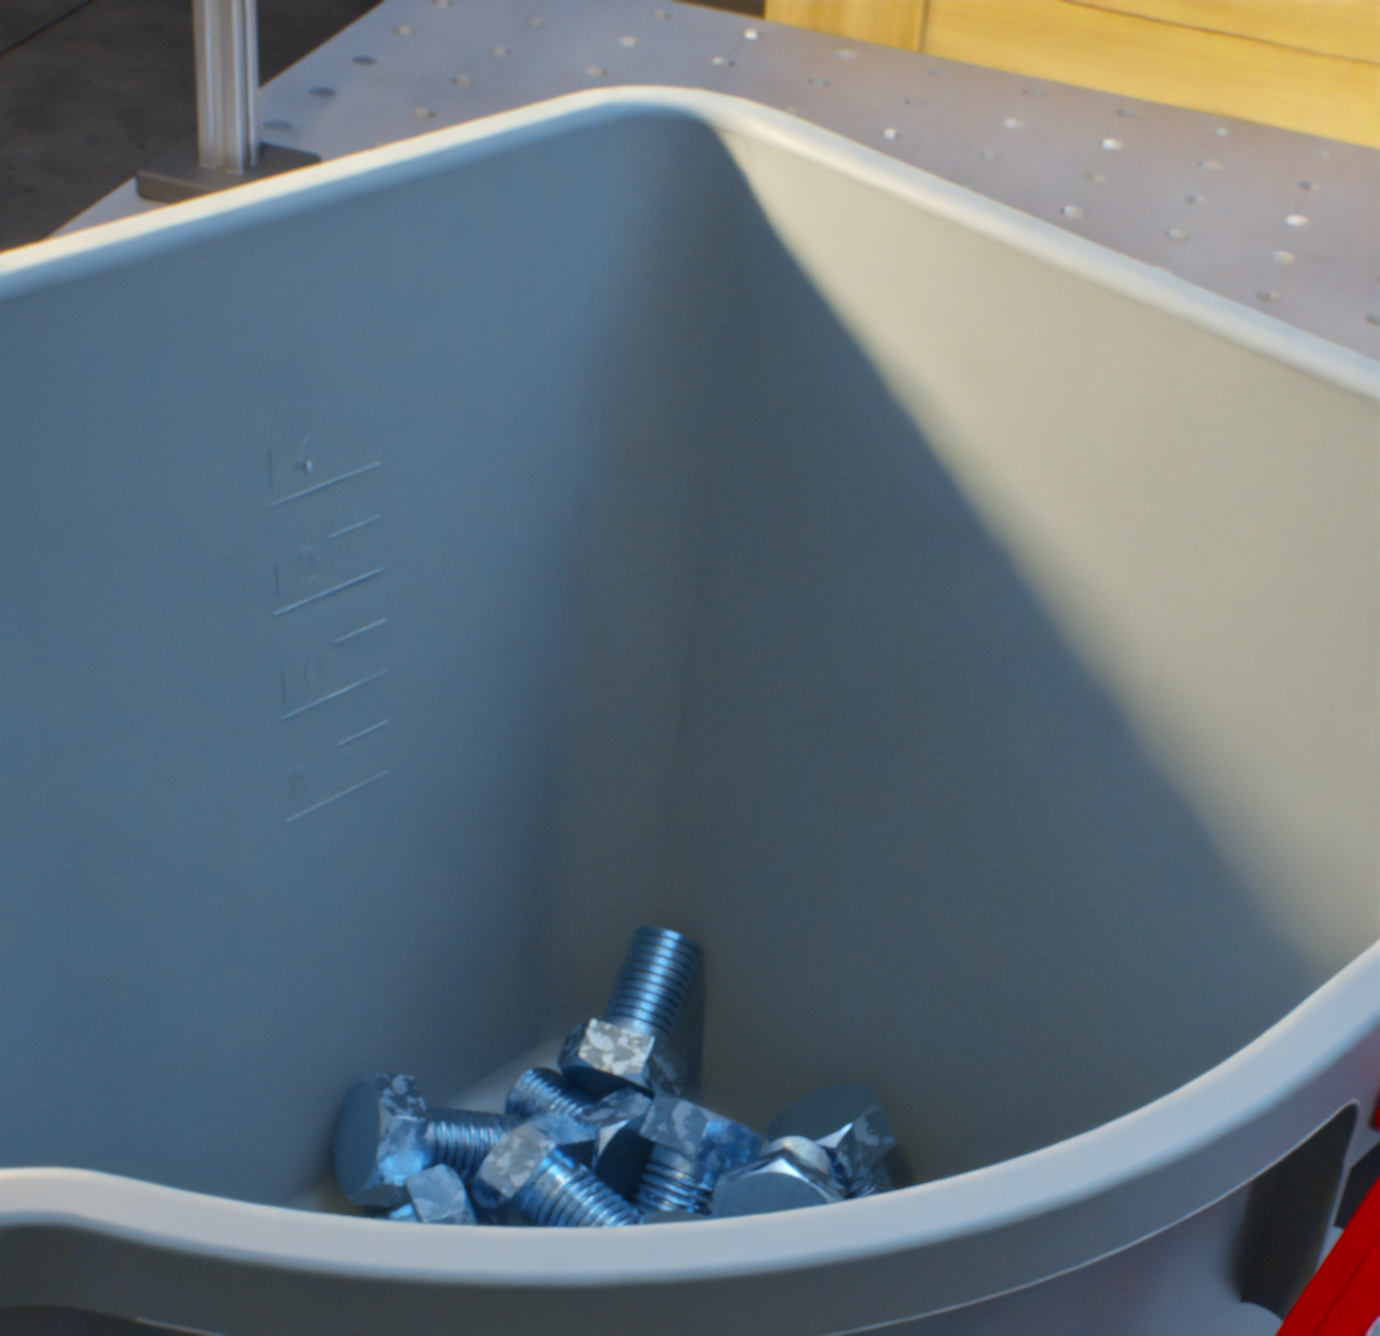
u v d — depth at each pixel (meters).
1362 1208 0.373
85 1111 0.587
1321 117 1.485
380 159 0.544
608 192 0.595
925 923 0.639
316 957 0.627
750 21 1.424
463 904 0.664
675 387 0.625
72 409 0.503
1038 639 0.589
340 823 0.614
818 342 0.598
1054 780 0.600
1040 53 1.501
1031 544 0.582
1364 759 0.549
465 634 0.621
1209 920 0.587
